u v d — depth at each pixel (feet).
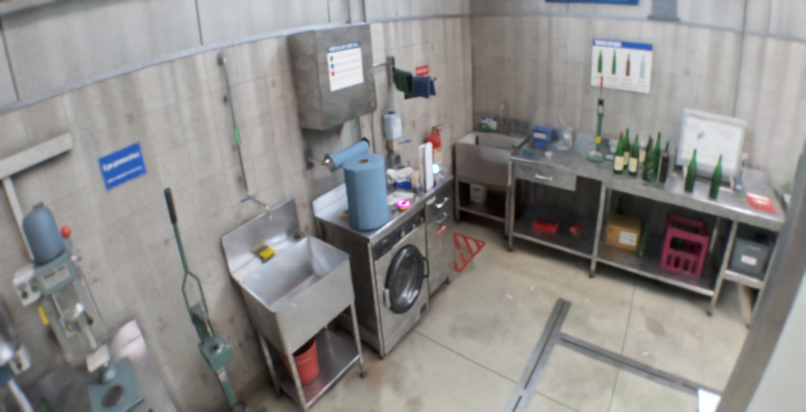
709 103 8.854
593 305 9.651
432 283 10.179
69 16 3.853
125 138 4.960
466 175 13.436
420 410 7.518
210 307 6.788
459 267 11.933
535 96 12.640
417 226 9.055
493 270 11.616
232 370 7.402
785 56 6.978
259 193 7.413
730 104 8.431
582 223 12.172
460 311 10.137
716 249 9.814
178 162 5.831
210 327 5.569
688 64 8.953
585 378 7.636
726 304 8.628
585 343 8.529
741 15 7.499
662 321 8.647
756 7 7.151
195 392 6.660
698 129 8.844
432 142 11.702
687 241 9.503
